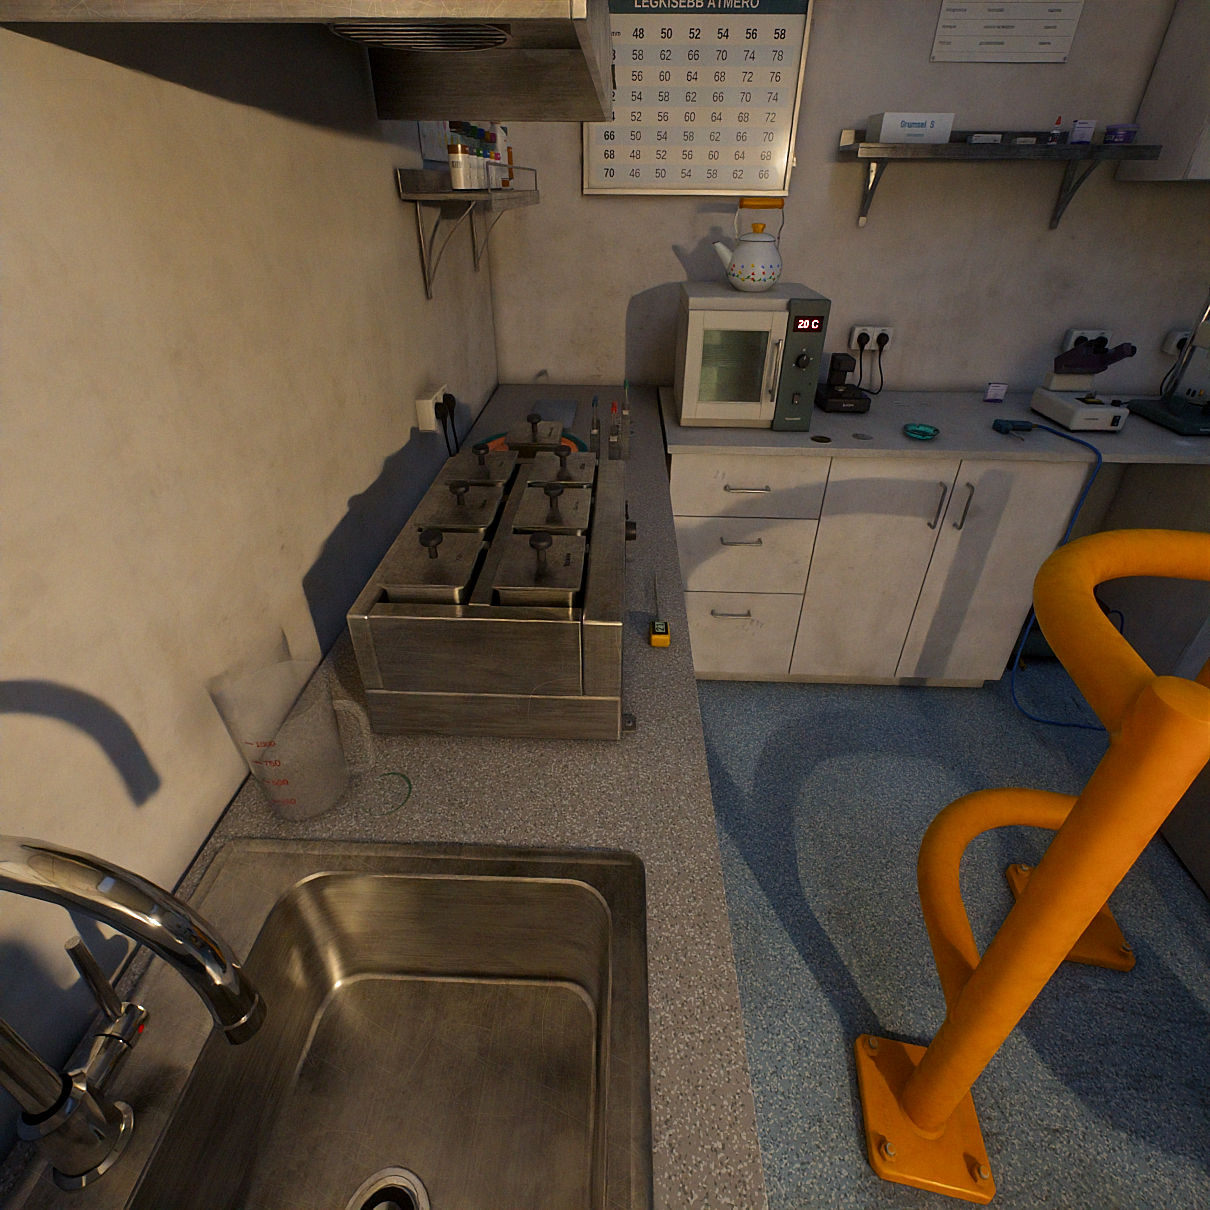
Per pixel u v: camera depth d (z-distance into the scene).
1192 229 2.032
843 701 2.262
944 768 2.005
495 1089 0.662
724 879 1.678
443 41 0.809
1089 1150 1.212
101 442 0.564
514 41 1.038
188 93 0.666
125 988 0.581
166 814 0.656
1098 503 2.482
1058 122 1.808
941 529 1.933
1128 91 1.858
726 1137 0.494
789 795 1.911
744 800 1.894
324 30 0.959
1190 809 1.701
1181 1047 1.358
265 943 0.629
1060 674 2.399
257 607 0.813
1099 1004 1.429
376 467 1.198
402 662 0.786
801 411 1.881
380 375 1.208
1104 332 2.161
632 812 0.749
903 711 2.222
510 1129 0.634
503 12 0.435
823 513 1.919
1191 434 1.927
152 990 0.578
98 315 0.558
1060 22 1.782
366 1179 0.601
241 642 0.780
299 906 0.677
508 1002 0.733
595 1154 0.594
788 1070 1.317
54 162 0.512
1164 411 1.987
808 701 2.261
